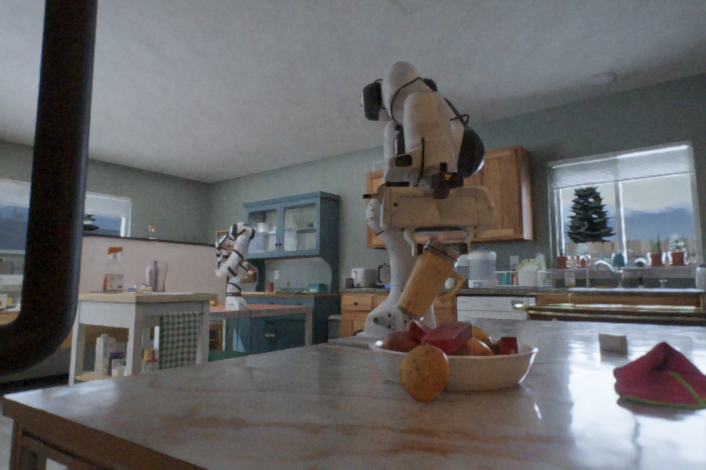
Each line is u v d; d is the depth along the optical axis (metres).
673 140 3.320
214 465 0.380
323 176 5.335
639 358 0.666
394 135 1.278
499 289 3.344
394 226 0.768
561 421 0.502
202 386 0.678
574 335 1.367
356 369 0.811
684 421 0.505
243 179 6.211
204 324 2.410
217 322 6.257
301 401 0.588
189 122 4.191
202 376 0.753
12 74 3.256
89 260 4.009
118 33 2.724
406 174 0.815
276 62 3.069
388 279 4.243
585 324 1.756
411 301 0.754
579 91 3.542
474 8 2.480
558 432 0.464
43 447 0.566
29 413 0.575
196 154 5.206
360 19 2.577
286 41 2.807
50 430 0.538
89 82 0.162
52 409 0.557
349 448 0.418
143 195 5.850
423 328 0.806
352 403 0.577
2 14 2.544
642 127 3.443
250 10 2.494
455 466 0.377
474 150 0.892
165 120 4.141
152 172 5.971
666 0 2.426
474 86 3.444
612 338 1.040
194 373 0.779
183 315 2.245
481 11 2.507
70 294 0.151
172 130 4.406
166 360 2.151
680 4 2.462
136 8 2.480
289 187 5.659
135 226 5.737
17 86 3.450
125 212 5.664
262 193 5.951
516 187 3.640
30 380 4.632
